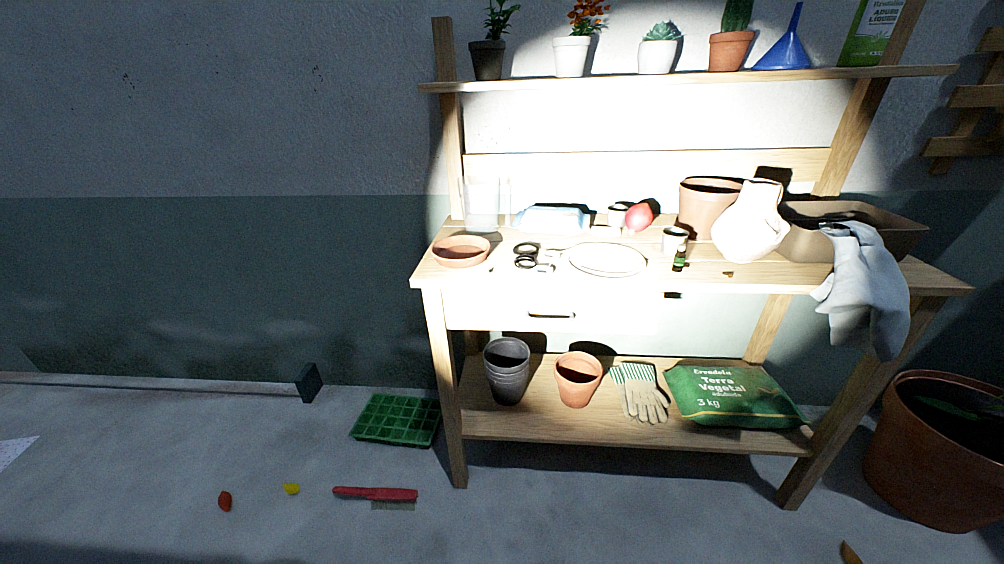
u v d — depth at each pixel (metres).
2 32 1.046
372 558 1.076
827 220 0.925
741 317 1.316
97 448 1.437
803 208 0.933
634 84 0.810
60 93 1.119
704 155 1.014
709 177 1.043
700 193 0.877
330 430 1.473
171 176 1.228
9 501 1.263
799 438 1.072
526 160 1.063
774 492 1.202
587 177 1.072
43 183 1.284
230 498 1.237
